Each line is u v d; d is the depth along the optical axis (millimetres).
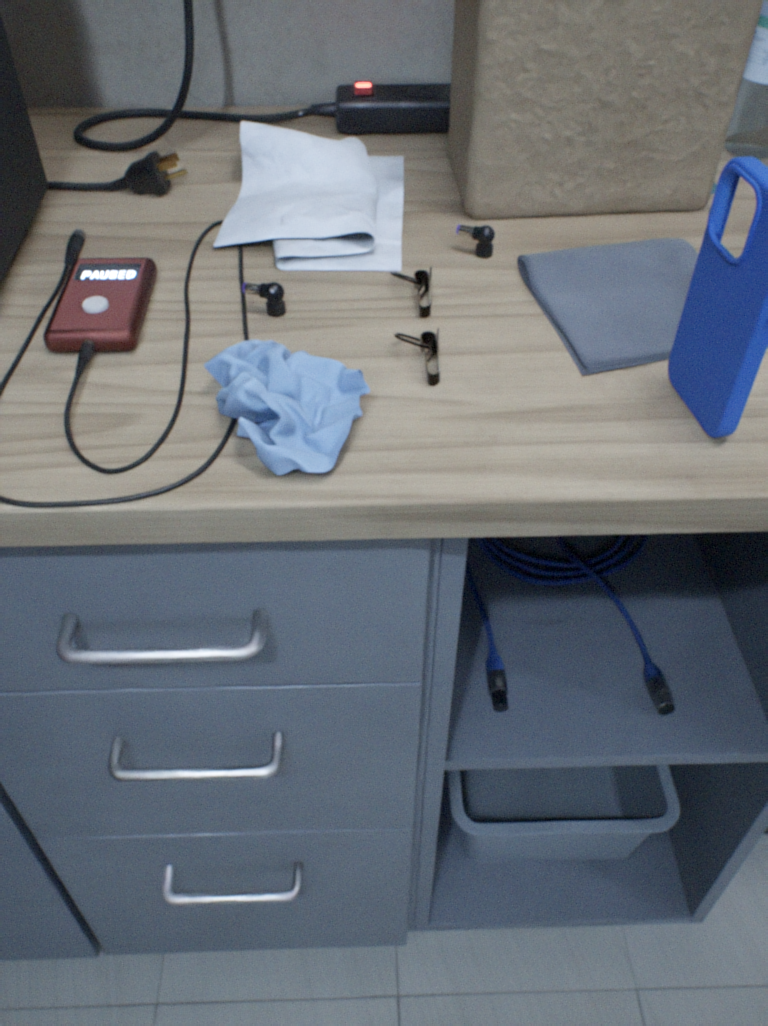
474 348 613
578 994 1133
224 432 549
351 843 874
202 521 512
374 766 768
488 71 655
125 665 652
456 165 776
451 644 679
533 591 992
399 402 570
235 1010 1120
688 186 733
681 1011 1120
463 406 568
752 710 884
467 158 714
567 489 514
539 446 540
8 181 660
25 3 856
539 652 934
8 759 742
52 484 516
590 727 871
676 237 721
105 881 920
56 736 719
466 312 644
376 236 720
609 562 1014
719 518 523
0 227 643
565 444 542
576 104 678
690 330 547
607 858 1136
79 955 1068
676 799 1054
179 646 638
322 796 804
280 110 906
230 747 739
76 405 568
